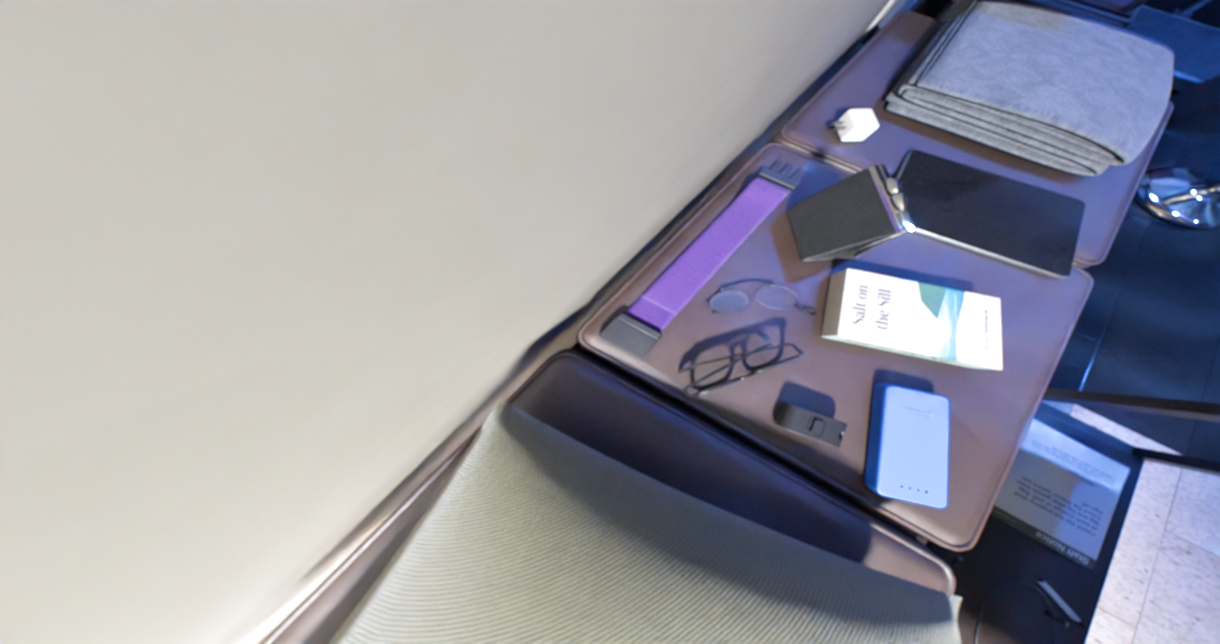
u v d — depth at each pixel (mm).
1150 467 680
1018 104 336
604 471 201
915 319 282
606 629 139
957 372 292
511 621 139
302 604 229
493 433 205
